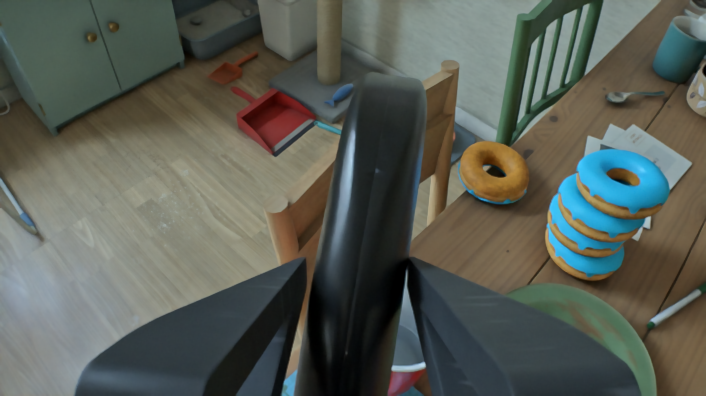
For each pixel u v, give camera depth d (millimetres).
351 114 145
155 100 1890
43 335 1264
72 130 1765
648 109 817
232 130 1802
